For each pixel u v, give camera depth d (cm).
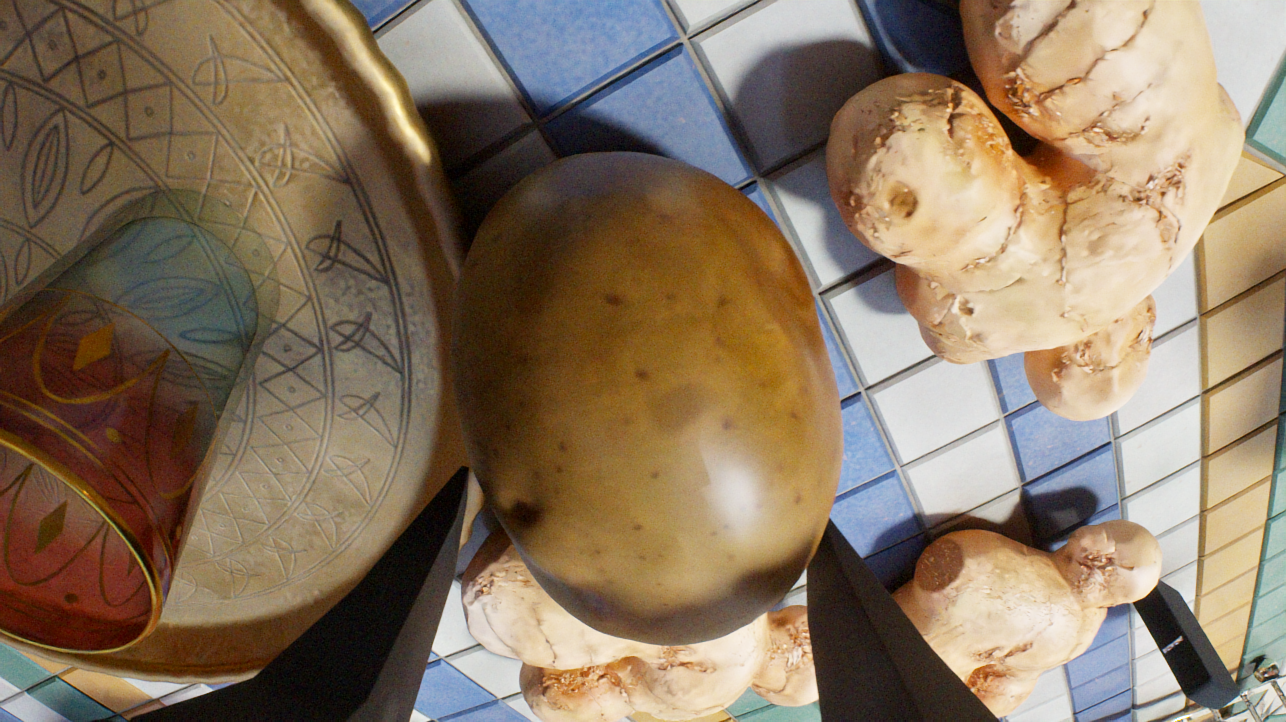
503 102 15.0
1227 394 21.8
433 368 18.4
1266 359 21.2
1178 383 21.3
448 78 14.6
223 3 12.9
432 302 17.3
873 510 23.4
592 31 14.3
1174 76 11.6
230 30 13.2
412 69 14.4
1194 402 22.0
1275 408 22.5
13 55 12.7
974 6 12.5
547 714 22.9
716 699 21.9
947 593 22.3
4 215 14.8
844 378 20.0
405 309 17.4
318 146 14.9
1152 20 11.0
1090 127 12.5
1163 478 24.3
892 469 22.6
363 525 21.6
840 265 18.0
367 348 18.0
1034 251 13.9
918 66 15.1
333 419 19.2
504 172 15.9
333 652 10.0
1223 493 25.0
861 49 14.9
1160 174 12.8
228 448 19.5
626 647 20.3
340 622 10.5
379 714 10.3
